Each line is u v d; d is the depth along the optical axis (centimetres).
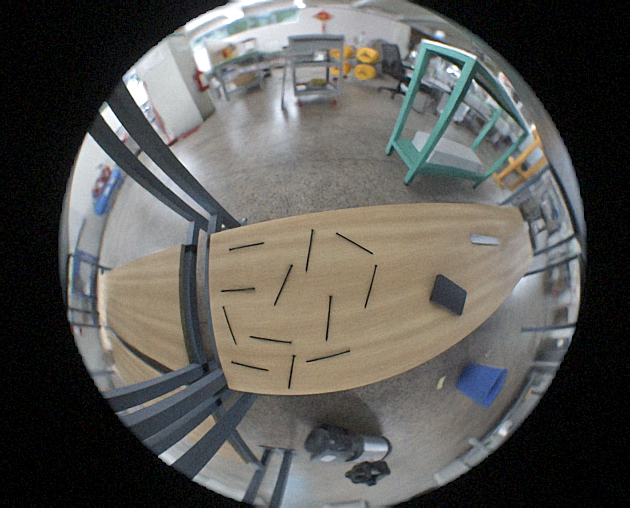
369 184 72.8
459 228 42.0
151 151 13.6
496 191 82.4
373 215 42.5
